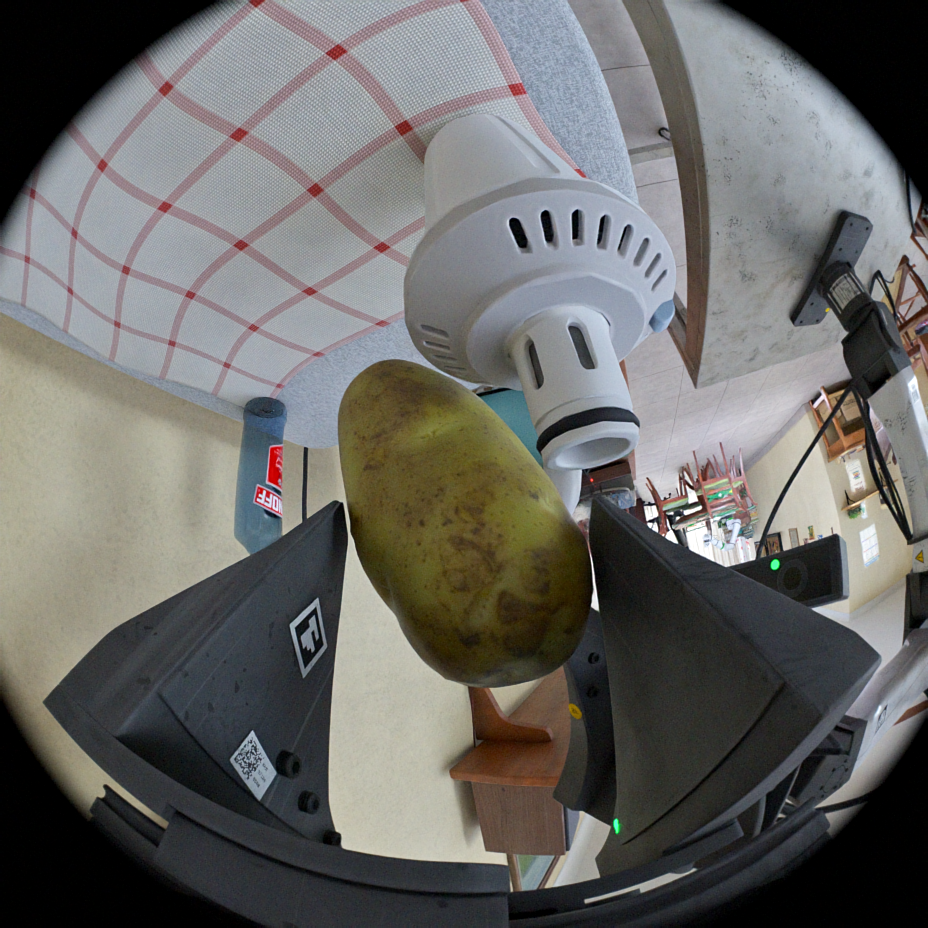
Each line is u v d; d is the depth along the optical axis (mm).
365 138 93
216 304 154
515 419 316
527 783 403
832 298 193
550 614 66
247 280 147
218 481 328
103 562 176
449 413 93
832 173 83
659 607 54
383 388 96
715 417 2711
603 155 107
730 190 150
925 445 98
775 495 3931
